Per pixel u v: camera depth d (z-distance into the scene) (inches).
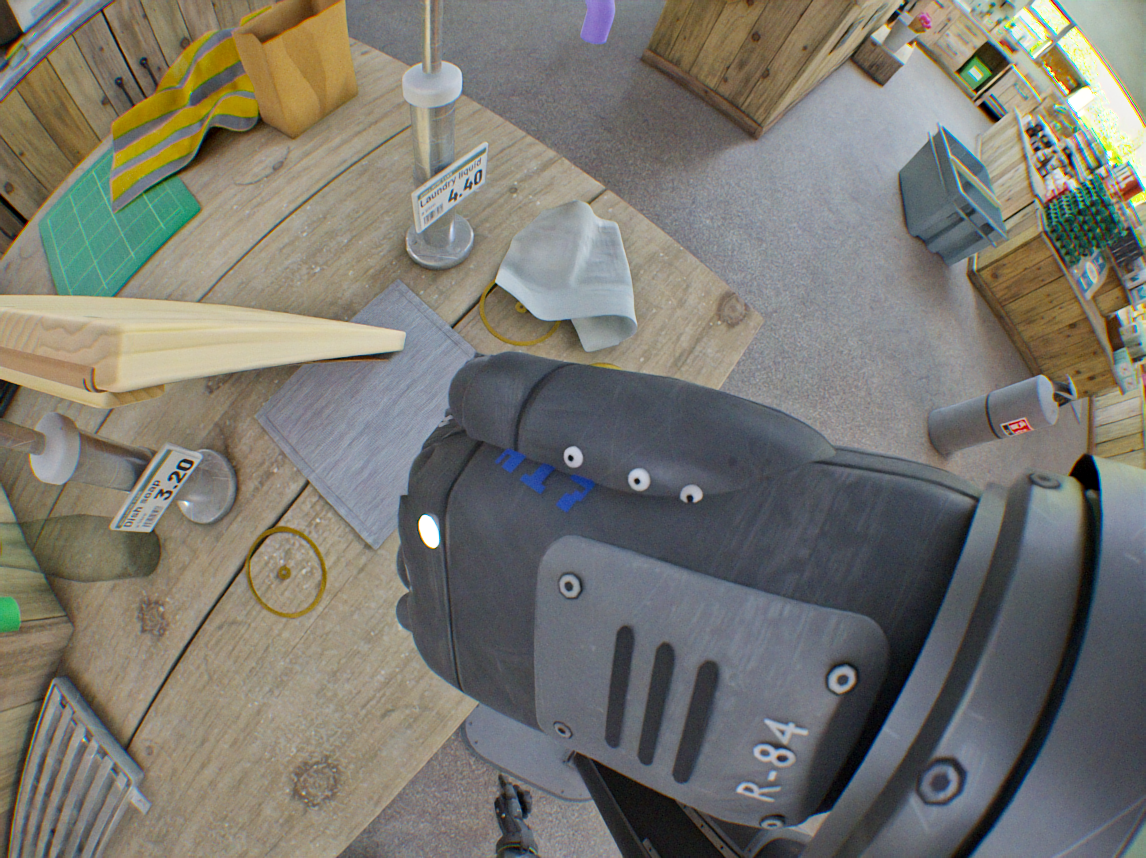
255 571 13.18
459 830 40.74
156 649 11.49
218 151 15.78
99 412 12.56
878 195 78.58
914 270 75.53
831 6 42.62
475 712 36.18
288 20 12.87
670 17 60.75
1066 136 99.98
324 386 14.87
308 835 11.18
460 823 41.01
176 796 10.02
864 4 38.81
